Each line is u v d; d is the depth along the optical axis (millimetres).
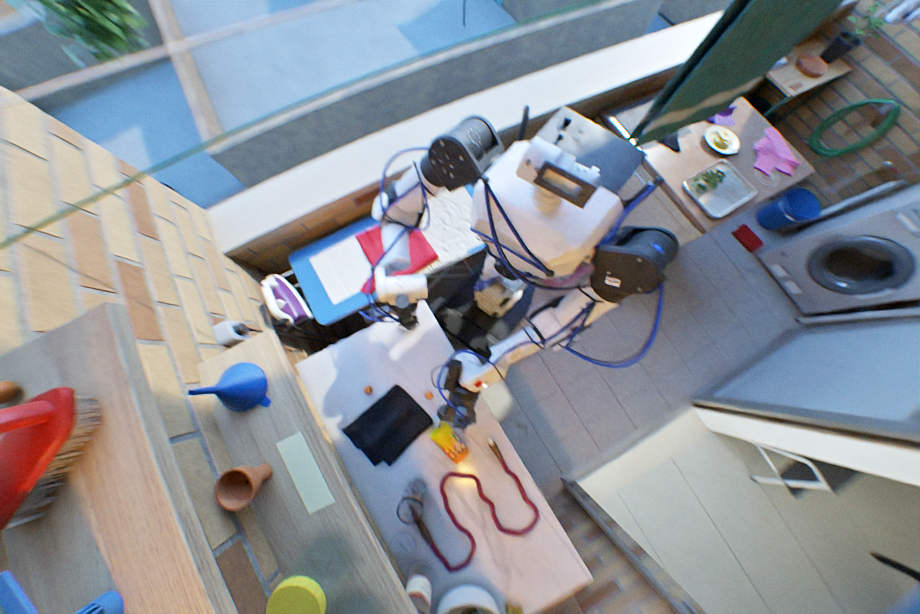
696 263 1945
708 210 1058
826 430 1031
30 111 476
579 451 1674
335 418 919
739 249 1972
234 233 905
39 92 290
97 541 235
